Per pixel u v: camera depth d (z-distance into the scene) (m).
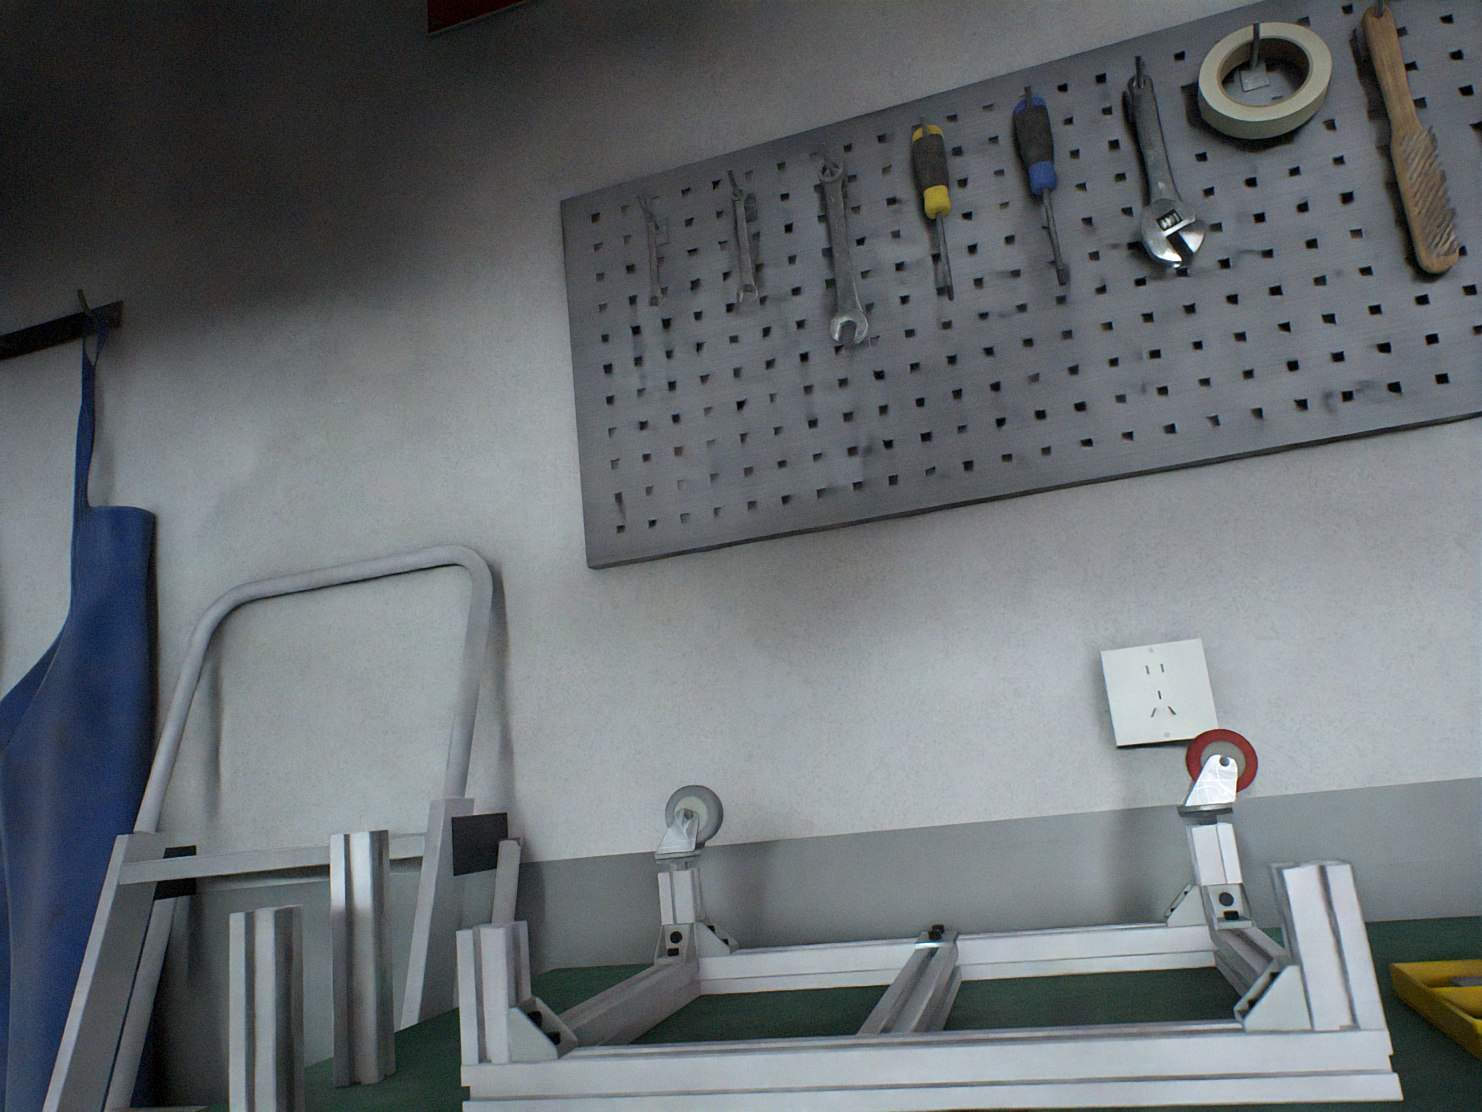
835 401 1.118
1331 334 0.980
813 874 1.061
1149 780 0.981
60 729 1.302
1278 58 1.038
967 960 0.840
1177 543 1.009
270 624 1.320
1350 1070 0.479
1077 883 0.985
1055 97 1.101
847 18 1.216
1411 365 0.955
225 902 1.270
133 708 1.306
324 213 1.408
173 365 1.444
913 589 1.079
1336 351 0.976
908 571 1.084
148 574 1.395
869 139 1.158
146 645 1.347
